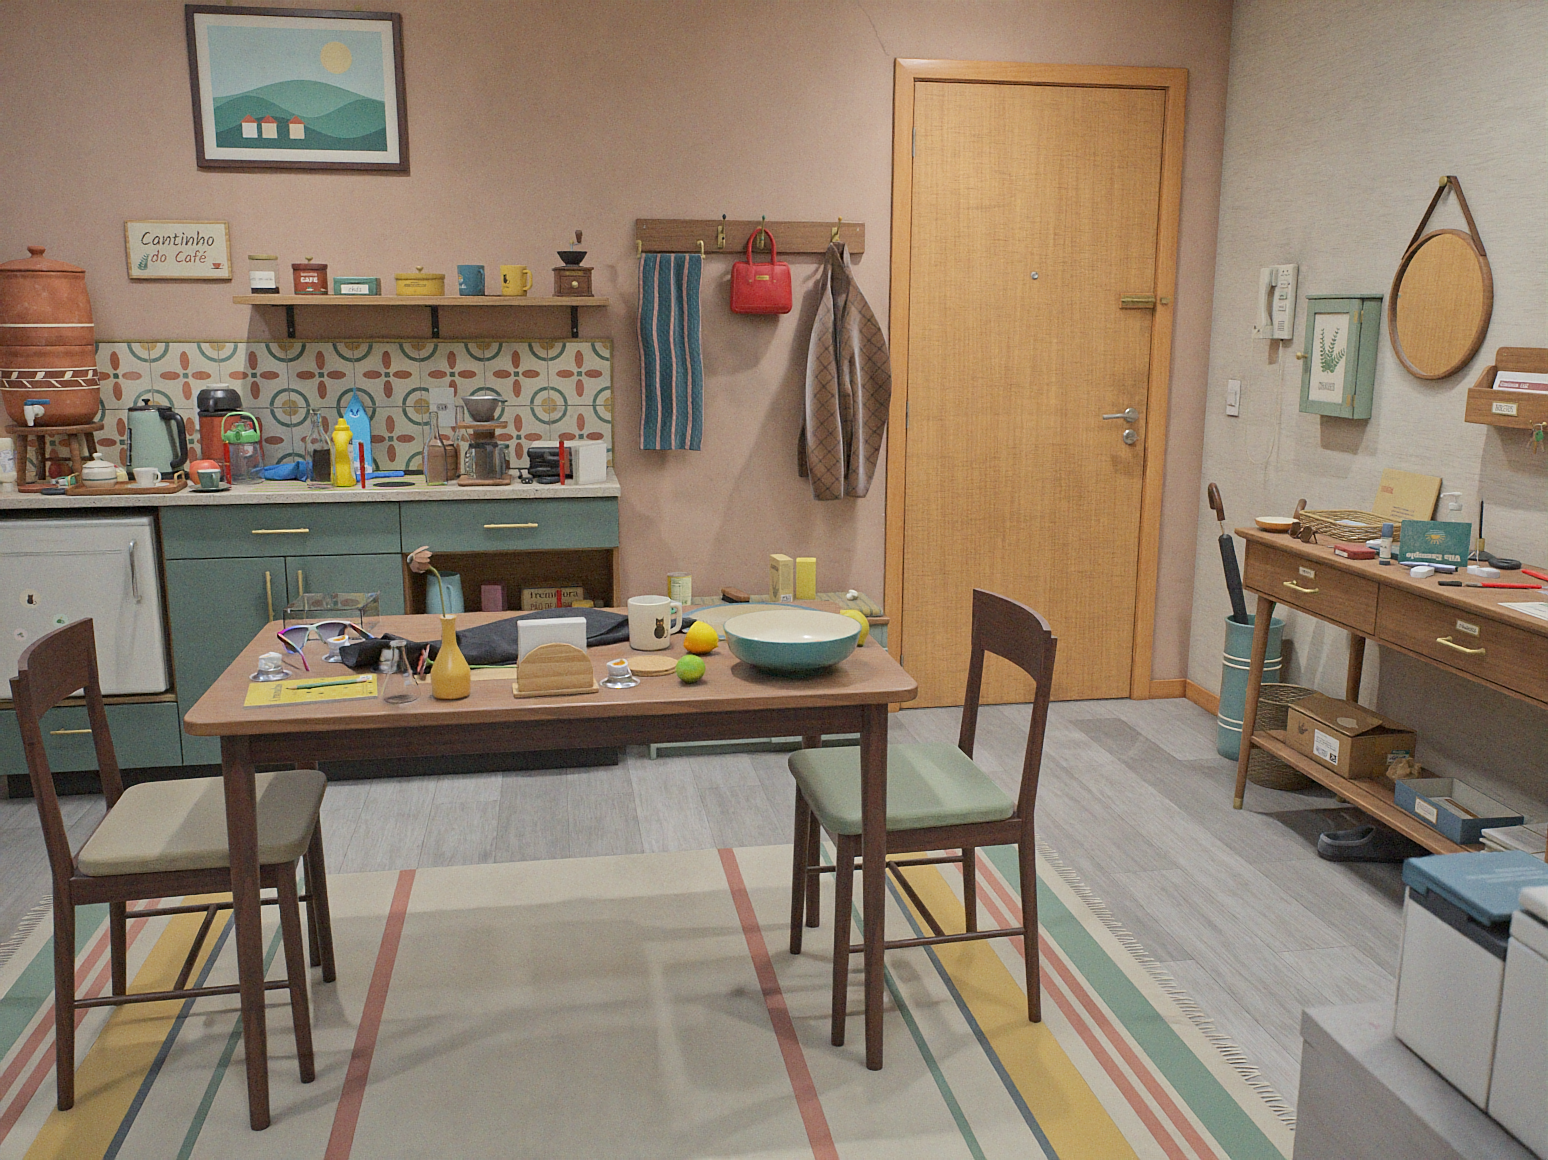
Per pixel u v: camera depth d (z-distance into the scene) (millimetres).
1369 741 3273
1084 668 4661
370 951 2835
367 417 3991
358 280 3795
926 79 4162
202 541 3617
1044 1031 2527
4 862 3295
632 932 2925
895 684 2231
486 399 3722
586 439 4191
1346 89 3696
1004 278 4334
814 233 4177
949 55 4160
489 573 4211
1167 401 4515
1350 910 3053
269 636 2547
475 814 3619
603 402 4178
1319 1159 1117
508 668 2321
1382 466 3587
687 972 2749
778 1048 2466
